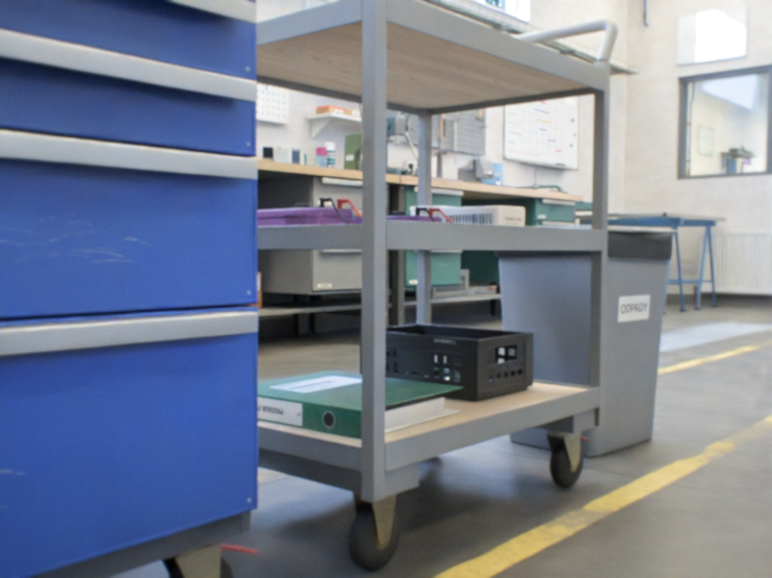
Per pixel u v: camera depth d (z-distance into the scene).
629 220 6.847
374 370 1.175
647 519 1.523
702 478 1.800
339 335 4.794
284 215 1.348
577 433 1.719
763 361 3.730
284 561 1.310
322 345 4.286
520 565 1.297
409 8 1.206
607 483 1.758
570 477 1.713
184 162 0.906
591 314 1.710
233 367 1.009
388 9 1.171
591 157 7.556
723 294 7.499
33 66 0.811
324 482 1.282
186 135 0.947
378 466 1.188
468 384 1.592
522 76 1.616
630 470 1.863
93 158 0.825
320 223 1.300
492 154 6.349
